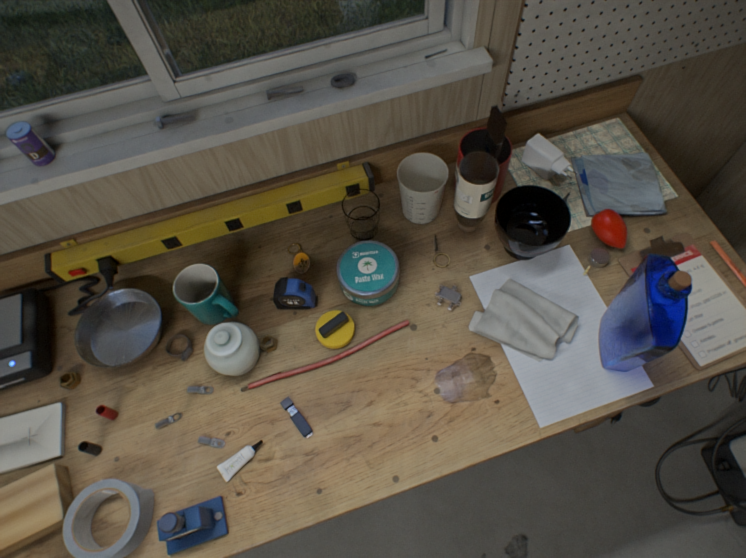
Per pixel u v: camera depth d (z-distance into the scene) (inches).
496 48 34.44
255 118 31.44
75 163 30.22
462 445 31.81
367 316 36.16
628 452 64.70
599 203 39.36
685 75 44.04
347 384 33.90
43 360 34.20
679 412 66.80
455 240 38.88
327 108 32.03
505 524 61.34
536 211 37.73
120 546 28.23
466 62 33.14
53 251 35.94
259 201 37.35
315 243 39.19
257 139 34.36
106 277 35.46
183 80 30.53
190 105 31.67
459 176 33.71
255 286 37.61
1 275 36.27
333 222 40.05
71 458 32.27
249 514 30.38
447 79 33.27
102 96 30.52
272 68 31.71
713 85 46.76
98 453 32.19
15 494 29.96
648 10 34.77
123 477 31.62
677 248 37.36
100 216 35.63
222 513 30.10
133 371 34.85
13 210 32.72
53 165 30.21
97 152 30.57
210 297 33.11
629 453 64.63
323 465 31.54
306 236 39.52
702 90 46.86
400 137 38.85
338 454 31.82
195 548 29.64
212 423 33.00
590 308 35.82
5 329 34.24
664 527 60.60
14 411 33.83
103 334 35.71
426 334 35.37
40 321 35.29
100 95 30.42
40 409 33.33
